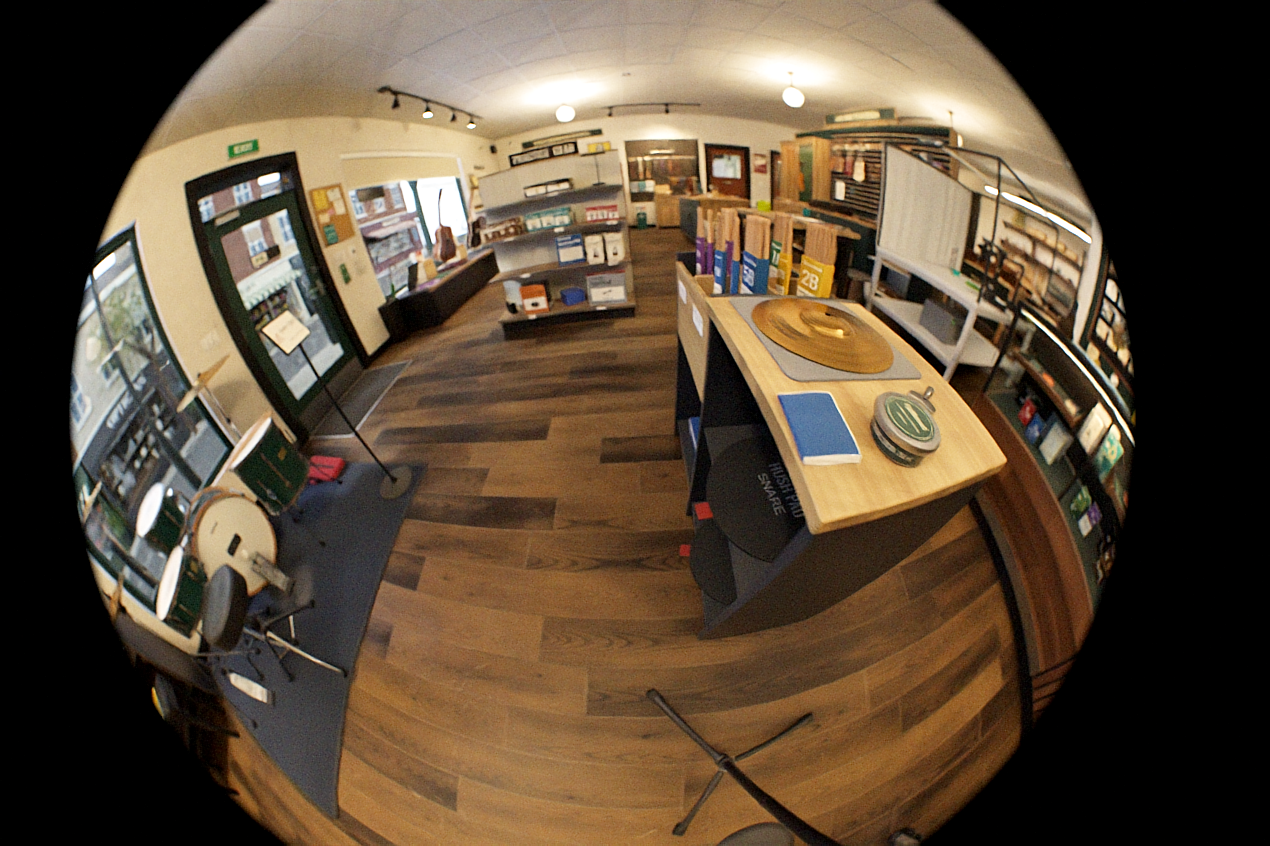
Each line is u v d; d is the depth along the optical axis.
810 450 0.224
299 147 0.996
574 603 0.859
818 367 0.319
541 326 2.451
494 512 1.159
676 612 0.795
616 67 2.123
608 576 0.919
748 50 1.334
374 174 2.127
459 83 1.775
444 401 1.822
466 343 2.462
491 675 0.677
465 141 3.803
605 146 5.094
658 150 5.072
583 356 1.981
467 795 0.332
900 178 1.165
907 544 0.277
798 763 0.324
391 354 2.675
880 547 0.261
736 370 0.625
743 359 0.360
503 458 1.382
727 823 0.227
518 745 0.500
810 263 0.552
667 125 4.629
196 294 0.579
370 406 1.946
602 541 1.021
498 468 1.339
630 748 0.487
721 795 0.315
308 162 1.186
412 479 1.333
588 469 1.276
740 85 2.391
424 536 1.087
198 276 0.554
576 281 2.463
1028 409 0.369
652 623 0.780
